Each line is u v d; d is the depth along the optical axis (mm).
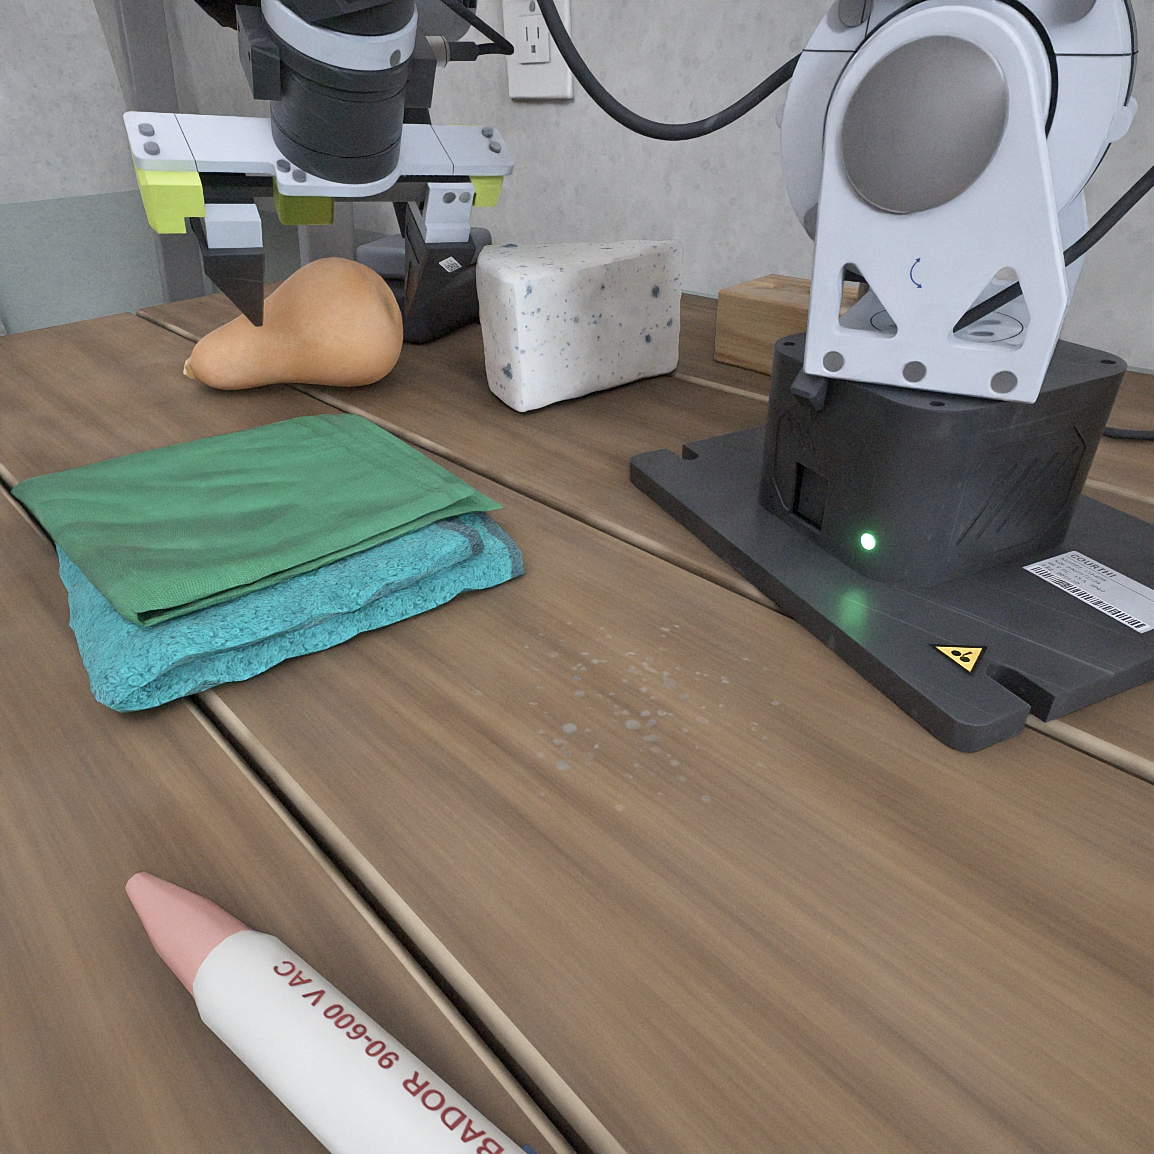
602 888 169
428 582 258
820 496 263
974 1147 128
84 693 231
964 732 194
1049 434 228
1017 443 225
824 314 224
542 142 644
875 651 217
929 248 203
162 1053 145
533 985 152
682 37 522
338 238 798
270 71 306
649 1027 145
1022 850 173
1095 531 264
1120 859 171
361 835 183
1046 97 183
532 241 698
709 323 522
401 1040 145
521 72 623
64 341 545
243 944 144
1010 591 238
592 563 279
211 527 270
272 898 171
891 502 230
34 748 213
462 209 387
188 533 267
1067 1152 127
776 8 473
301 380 432
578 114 607
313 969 144
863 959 154
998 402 213
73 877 178
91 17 1146
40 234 1193
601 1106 134
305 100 313
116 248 1264
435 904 168
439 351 496
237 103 970
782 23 474
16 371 491
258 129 342
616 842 179
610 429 380
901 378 221
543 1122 134
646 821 183
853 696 216
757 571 258
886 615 230
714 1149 129
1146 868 169
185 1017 150
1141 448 336
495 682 227
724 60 508
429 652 240
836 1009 146
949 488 222
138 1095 140
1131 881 166
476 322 556
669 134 220
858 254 212
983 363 209
